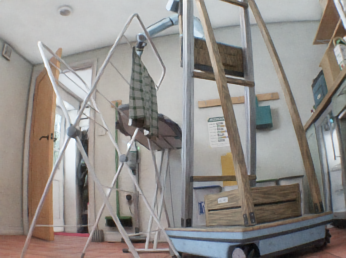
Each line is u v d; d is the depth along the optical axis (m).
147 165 2.943
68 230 4.279
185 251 1.374
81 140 4.843
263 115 2.768
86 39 3.240
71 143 4.687
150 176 2.906
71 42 3.259
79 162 4.729
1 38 2.931
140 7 2.789
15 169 3.096
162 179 2.874
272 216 1.193
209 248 1.173
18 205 3.038
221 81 1.288
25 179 3.181
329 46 2.379
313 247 1.242
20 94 3.334
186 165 1.546
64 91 4.470
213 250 1.143
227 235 1.064
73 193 4.445
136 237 2.615
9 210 2.858
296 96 2.817
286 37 3.011
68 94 4.593
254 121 1.752
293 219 1.091
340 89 1.538
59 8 2.620
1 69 2.970
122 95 3.213
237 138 1.178
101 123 3.175
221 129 2.888
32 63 3.591
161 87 3.142
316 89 2.073
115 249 2.029
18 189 3.093
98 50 3.457
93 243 2.504
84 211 4.456
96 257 1.566
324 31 2.602
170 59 3.214
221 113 2.933
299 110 2.773
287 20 3.028
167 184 2.851
